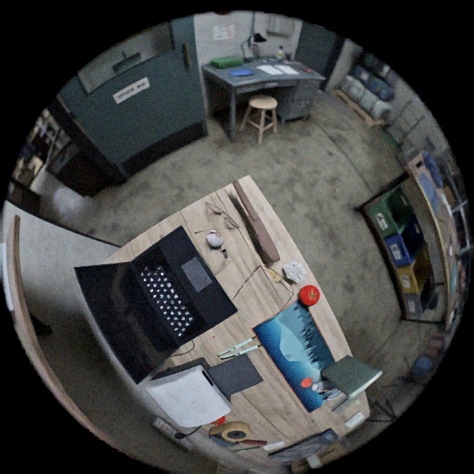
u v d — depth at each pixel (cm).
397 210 139.4
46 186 157.5
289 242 58.0
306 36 74.3
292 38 76.5
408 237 135.2
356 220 153.8
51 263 32.1
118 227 147.4
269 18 38.5
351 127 180.2
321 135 172.2
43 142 124.8
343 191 159.0
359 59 92.0
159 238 57.3
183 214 58.9
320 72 156.5
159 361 38.8
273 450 40.1
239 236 58.0
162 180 156.2
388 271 145.5
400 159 167.9
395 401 96.5
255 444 38.6
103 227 147.1
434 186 69.9
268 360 51.0
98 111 68.8
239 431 40.0
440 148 80.8
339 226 152.1
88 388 21.0
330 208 154.9
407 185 168.4
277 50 99.4
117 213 149.8
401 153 171.4
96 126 79.3
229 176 157.8
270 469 31.9
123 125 96.9
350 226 152.5
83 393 17.8
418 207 163.1
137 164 146.0
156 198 152.8
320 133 172.8
